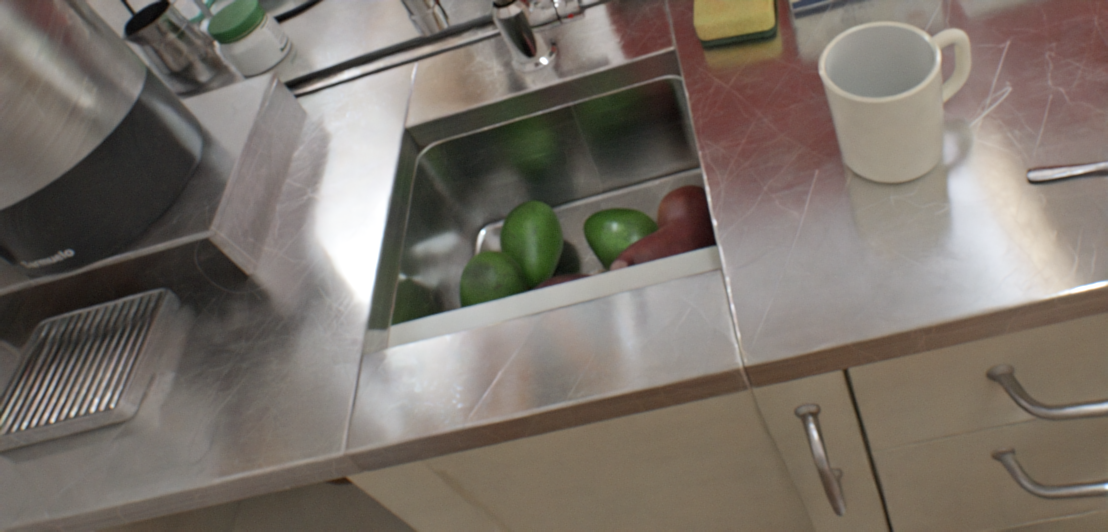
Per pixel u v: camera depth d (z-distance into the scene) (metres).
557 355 0.585
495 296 0.776
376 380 0.622
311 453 0.593
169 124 0.772
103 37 0.727
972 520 0.796
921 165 0.584
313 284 0.721
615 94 0.834
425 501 0.703
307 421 0.615
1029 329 0.572
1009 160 0.581
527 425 0.570
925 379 0.610
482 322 0.673
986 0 0.705
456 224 0.906
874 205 0.590
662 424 0.651
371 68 0.954
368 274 0.708
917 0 0.734
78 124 0.686
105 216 0.717
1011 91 0.625
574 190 0.926
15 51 0.642
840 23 0.745
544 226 0.850
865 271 0.554
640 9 0.863
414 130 0.852
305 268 0.739
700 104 0.727
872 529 0.798
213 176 0.775
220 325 0.721
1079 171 0.552
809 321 0.541
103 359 0.735
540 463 0.685
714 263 0.641
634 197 0.914
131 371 0.712
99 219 0.715
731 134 0.688
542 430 0.576
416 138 0.860
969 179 0.580
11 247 0.706
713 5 0.779
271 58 1.024
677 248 0.717
